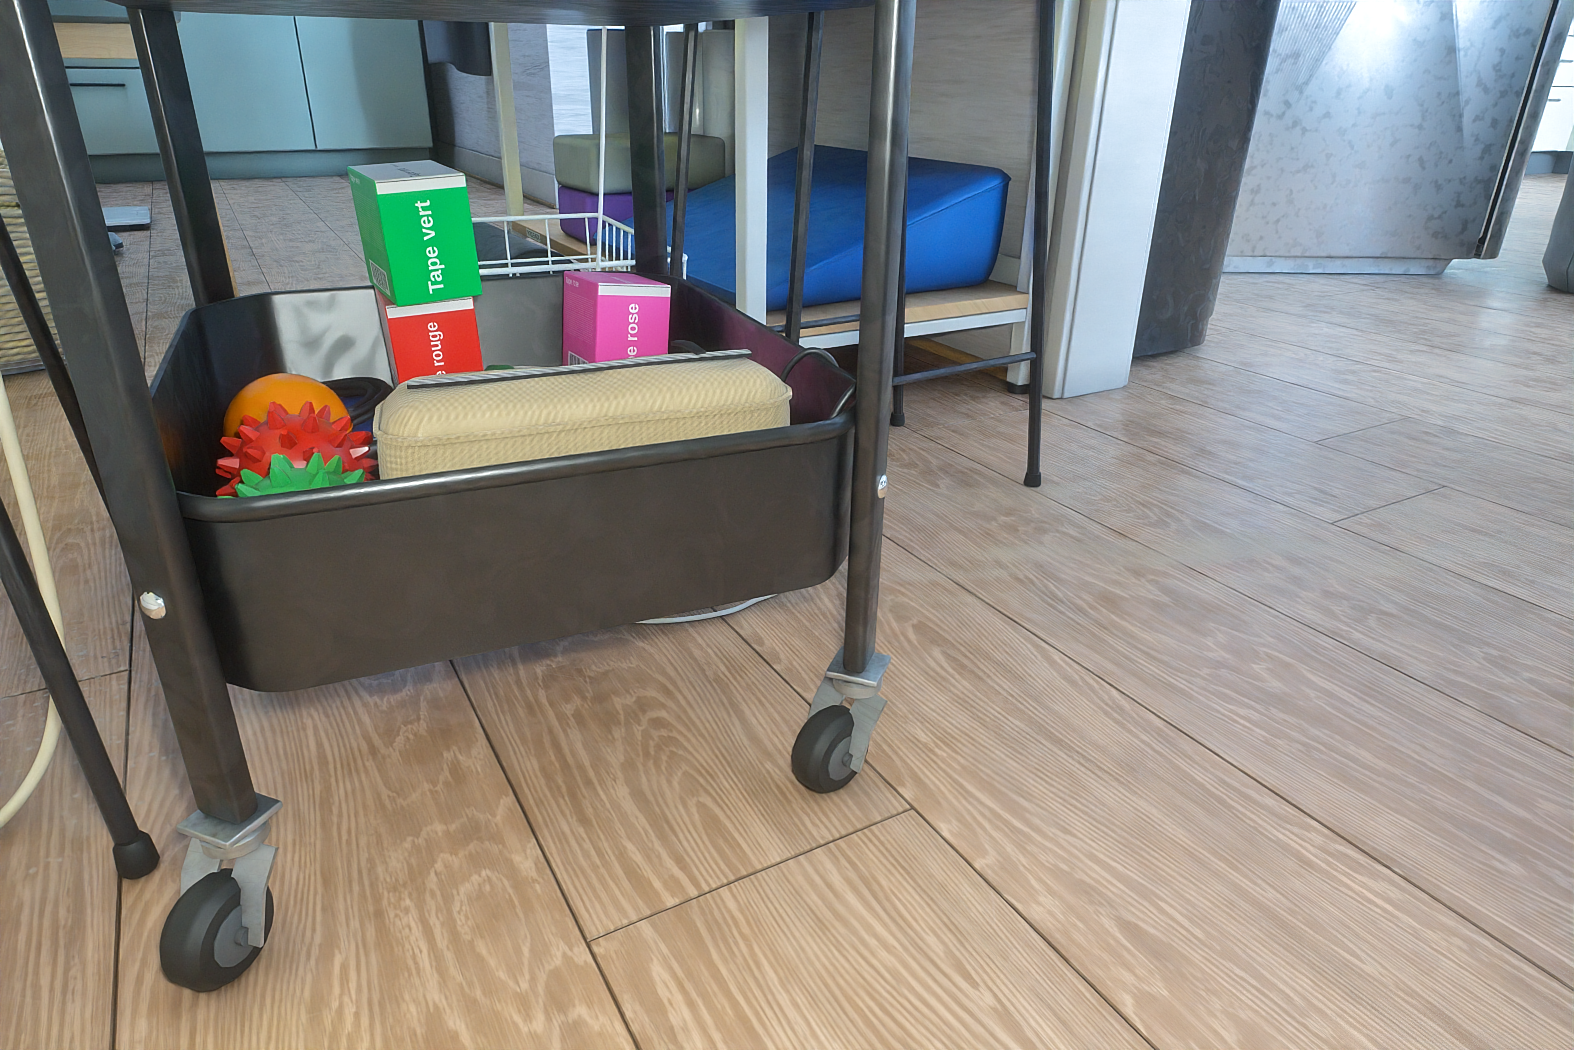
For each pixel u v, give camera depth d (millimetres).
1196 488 989
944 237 1168
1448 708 650
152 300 1682
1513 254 2355
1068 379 1244
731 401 486
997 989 445
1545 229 2761
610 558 450
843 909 486
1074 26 1098
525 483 418
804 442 464
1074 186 1153
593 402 468
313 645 409
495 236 1455
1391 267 2082
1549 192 3685
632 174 769
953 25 1299
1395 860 523
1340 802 564
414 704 636
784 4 444
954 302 1161
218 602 398
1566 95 4192
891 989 444
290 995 437
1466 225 2019
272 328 714
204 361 664
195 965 416
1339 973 456
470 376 468
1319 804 562
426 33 3028
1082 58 1116
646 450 432
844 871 509
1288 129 1932
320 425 515
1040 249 882
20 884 493
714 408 480
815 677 671
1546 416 1220
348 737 604
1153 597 782
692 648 702
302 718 621
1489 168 1973
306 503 382
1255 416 1202
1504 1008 440
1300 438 1131
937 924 479
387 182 602
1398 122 1932
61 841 520
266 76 3302
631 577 458
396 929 471
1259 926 481
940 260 1180
